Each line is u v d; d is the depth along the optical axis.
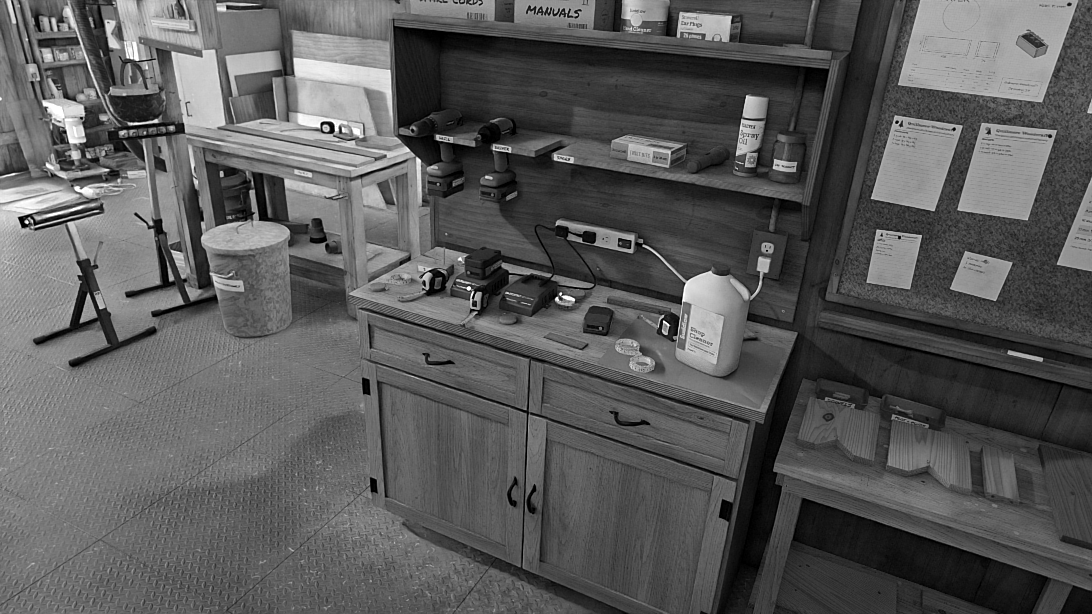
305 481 2.720
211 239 3.528
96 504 2.559
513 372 1.974
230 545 2.413
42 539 2.399
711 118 1.921
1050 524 1.571
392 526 2.527
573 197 2.196
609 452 1.917
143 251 4.662
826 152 1.754
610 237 2.153
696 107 1.928
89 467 2.736
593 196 2.164
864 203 1.832
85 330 3.689
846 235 1.875
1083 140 1.581
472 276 2.154
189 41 3.458
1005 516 1.588
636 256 2.174
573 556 2.134
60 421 2.987
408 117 2.151
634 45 1.718
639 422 1.814
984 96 1.633
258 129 4.172
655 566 2.003
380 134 5.605
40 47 5.899
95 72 3.658
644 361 1.847
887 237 1.837
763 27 1.782
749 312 2.077
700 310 1.759
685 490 1.860
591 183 2.151
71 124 5.653
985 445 1.828
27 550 2.353
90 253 4.593
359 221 3.692
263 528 2.490
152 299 4.043
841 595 2.028
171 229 5.042
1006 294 1.763
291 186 5.954
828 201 1.881
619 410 1.860
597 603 2.263
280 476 2.739
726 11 1.807
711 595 1.942
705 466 1.796
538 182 2.231
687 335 1.809
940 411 1.914
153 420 3.022
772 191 1.699
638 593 2.071
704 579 1.932
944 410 1.946
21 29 5.700
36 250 4.597
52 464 2.742
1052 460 1.753
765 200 1.938
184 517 2.520
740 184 1.728
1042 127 1.606
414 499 2.370
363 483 2.724
